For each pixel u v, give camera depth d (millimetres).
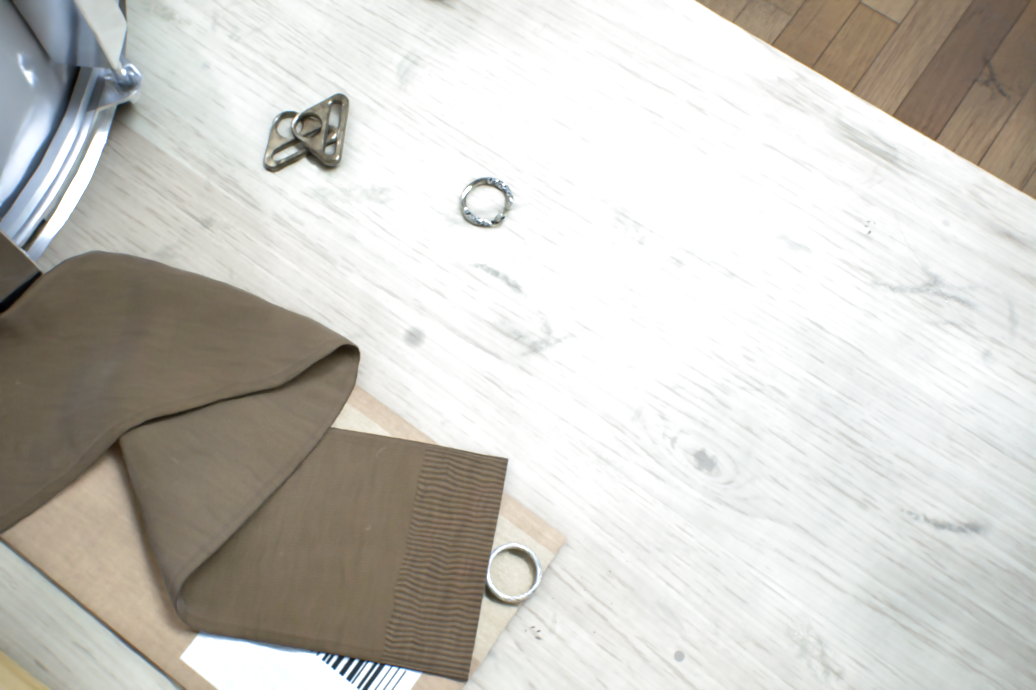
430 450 414
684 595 402
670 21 485
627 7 487
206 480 403
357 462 411
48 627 398
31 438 418
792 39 1350
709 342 434
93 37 404
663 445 420
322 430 415
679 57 478
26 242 443
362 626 392
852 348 434
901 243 449
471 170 460
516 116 469
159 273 428
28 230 429
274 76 475
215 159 462
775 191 457
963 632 398
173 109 470
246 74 475
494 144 464
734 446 420
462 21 485
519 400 426
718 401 426
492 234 450
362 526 403
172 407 409
